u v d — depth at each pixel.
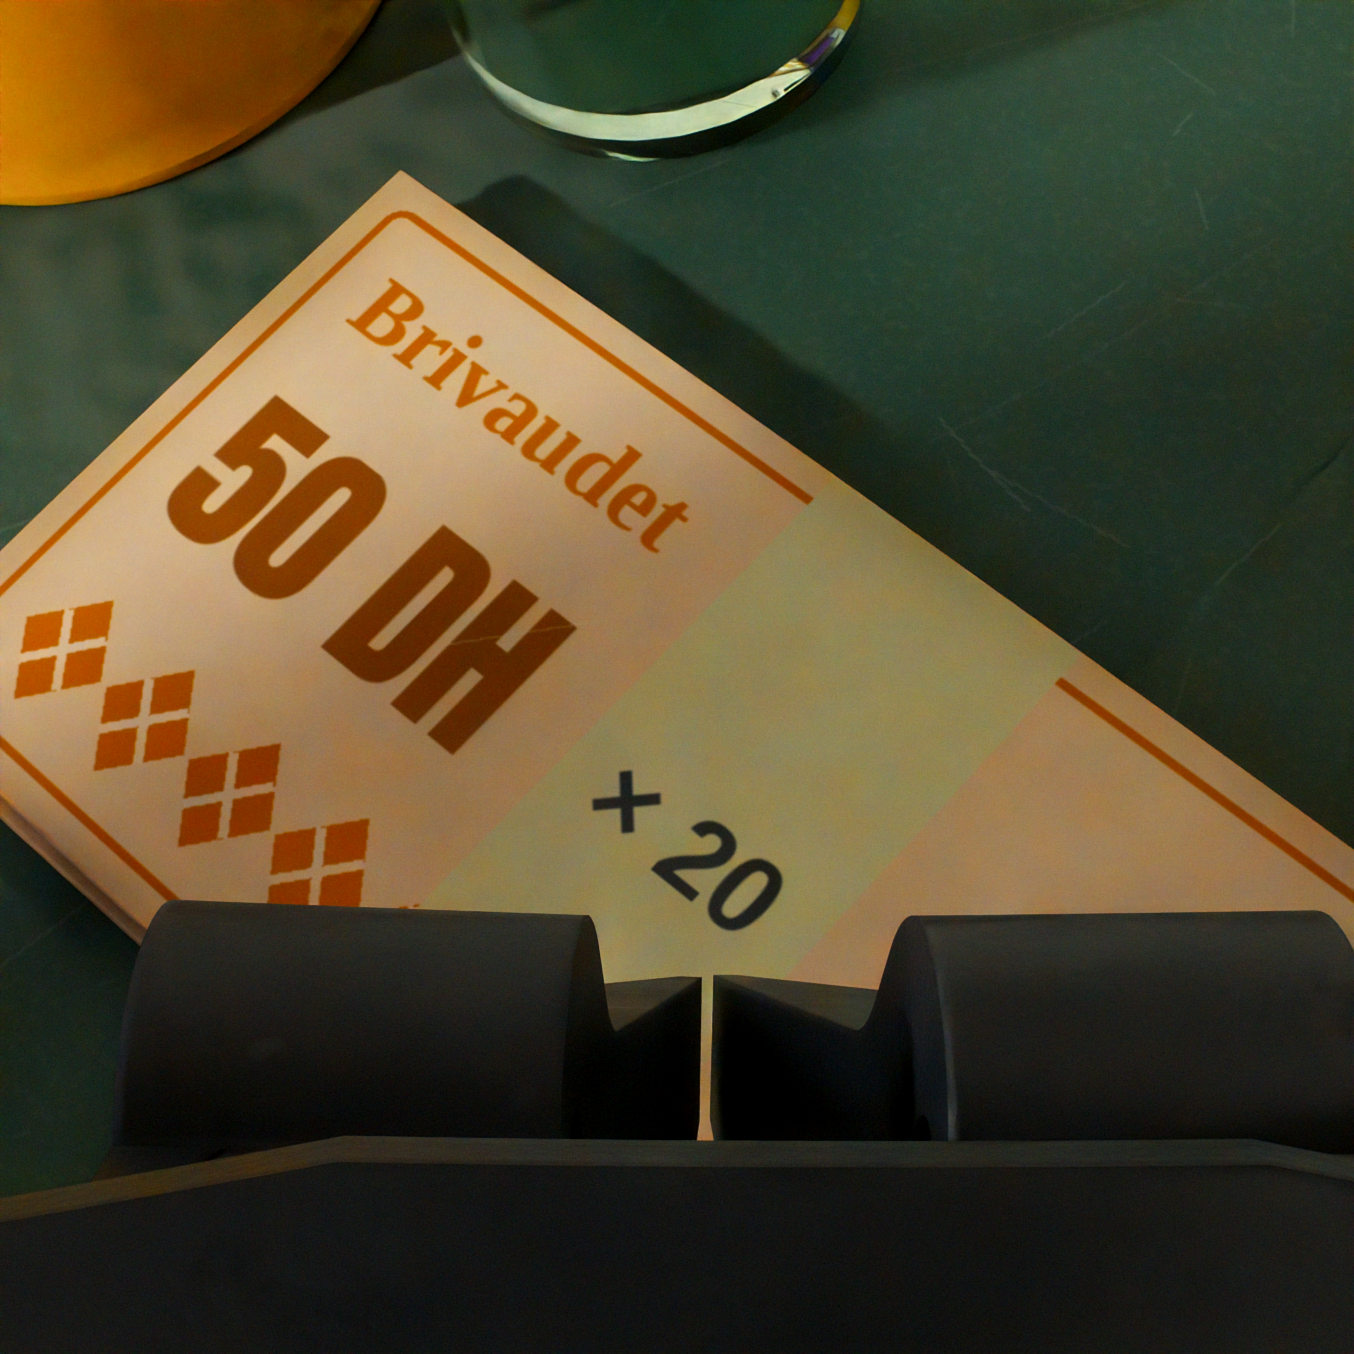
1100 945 0.136
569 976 0.133
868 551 0.268
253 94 0.305
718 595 0.268
